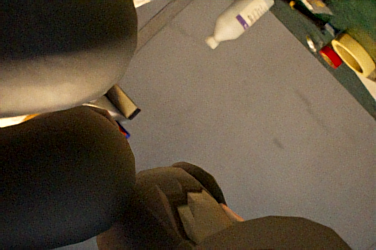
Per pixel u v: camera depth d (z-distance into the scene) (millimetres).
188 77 2260
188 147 2242
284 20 1599
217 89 2244
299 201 2181
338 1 1090
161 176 76
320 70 2204
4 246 62
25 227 61
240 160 2216
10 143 61
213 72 2250
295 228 59
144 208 71
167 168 79
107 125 65
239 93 2233
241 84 2235
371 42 1114
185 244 63
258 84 2227
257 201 2199
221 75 2246
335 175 2173
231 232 62
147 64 2281
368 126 2170
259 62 2233
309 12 1323
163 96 2266
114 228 73
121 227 71
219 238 61
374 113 1554
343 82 1583
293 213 2181
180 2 2279
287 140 2201
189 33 2271
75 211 62
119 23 50
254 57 2236
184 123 2250
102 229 65
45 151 61
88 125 64
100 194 62
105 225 65
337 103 2189
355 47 1190
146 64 2282
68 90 51
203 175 79
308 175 2184
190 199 73
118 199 64
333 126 2185
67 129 63
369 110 1577
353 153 2170
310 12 1315
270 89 2221
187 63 2264
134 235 69
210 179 79
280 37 2230
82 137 62
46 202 61
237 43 2247
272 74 2224
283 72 2220
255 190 2203
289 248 57
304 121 2199
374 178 2155
